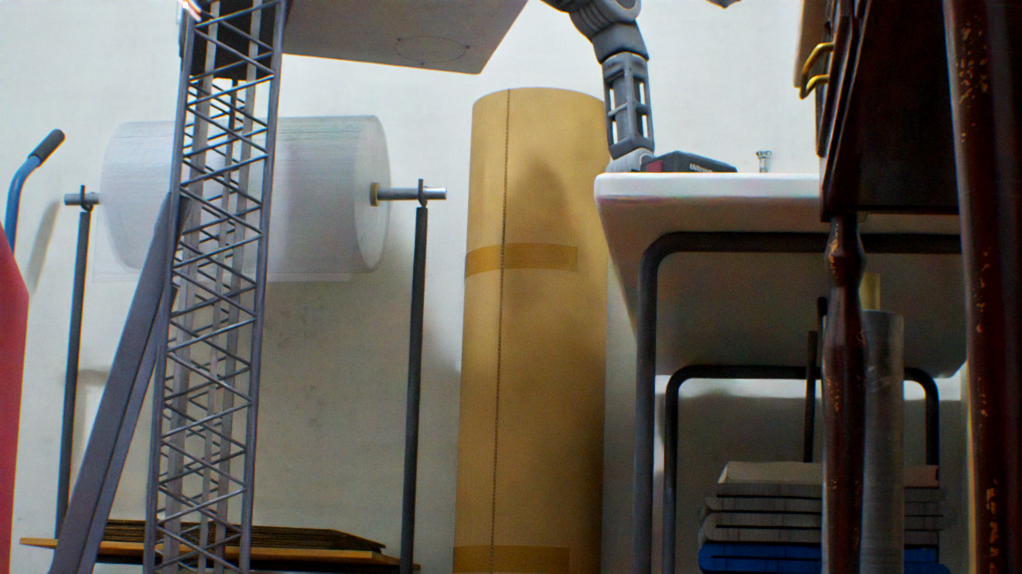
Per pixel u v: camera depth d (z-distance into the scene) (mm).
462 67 2488
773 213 1866
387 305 3173
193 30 1896
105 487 2303
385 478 3115
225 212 1872
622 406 3076
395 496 3107
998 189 638
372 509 3109
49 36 3382
